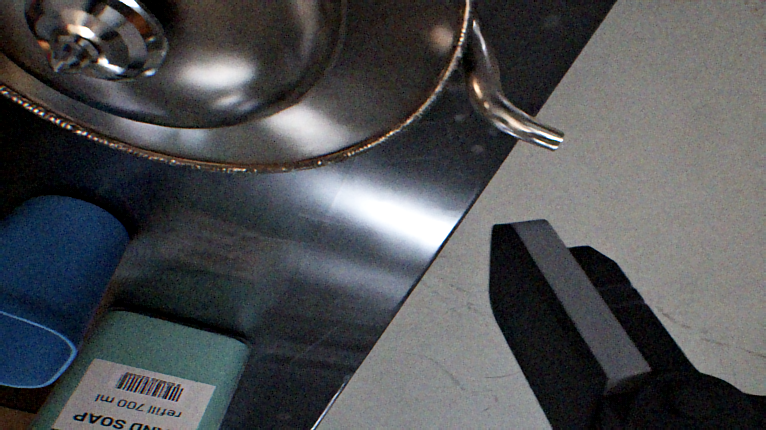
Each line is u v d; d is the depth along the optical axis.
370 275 0.435
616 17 1.155
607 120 1.305
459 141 0.359
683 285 1.644
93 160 0.370
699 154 1.361
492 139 0.358
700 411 0.080
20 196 0.388
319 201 0.390
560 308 0.095
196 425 0.422
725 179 1.407
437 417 2.087
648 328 0.099
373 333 0.478
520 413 2.068
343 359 0.501
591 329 0.092
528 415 2.076
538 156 1.367
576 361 0.090
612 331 0.092
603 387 0.088
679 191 1.431
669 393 0.084
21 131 0.356
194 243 0.415
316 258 0.424
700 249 1.555
